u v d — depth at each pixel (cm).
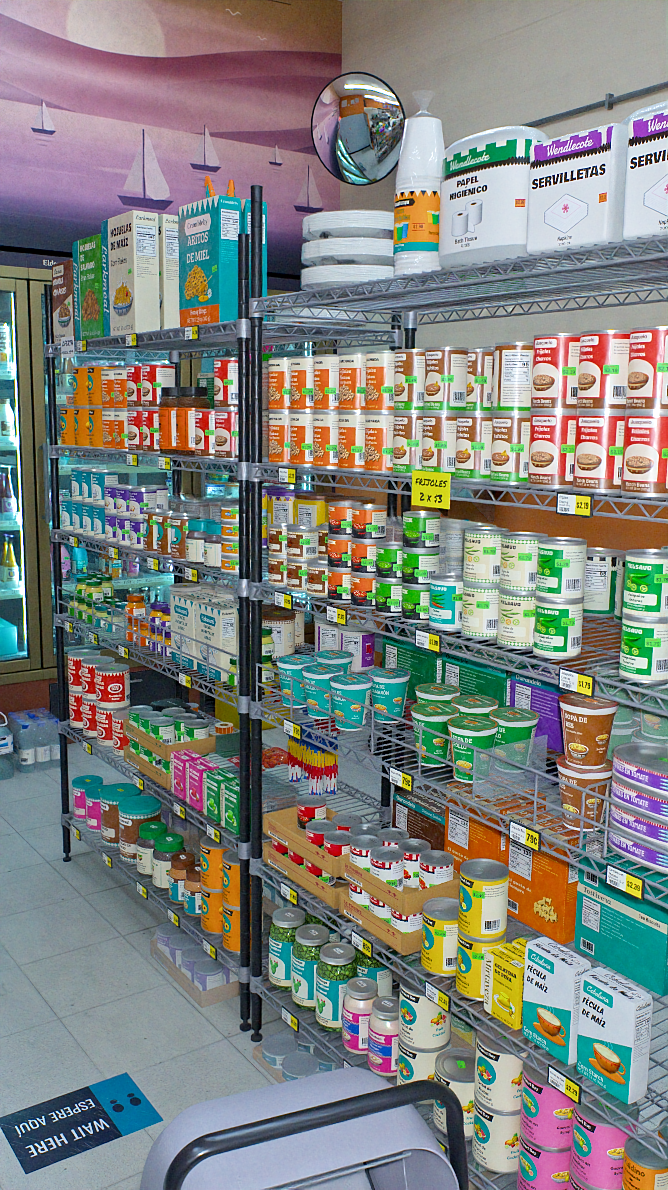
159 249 278.5
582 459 155.1
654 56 363.8
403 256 184.4
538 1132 176.3
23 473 448.3
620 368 150.9
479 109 434.7
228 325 233.4
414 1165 160.7
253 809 244.2
